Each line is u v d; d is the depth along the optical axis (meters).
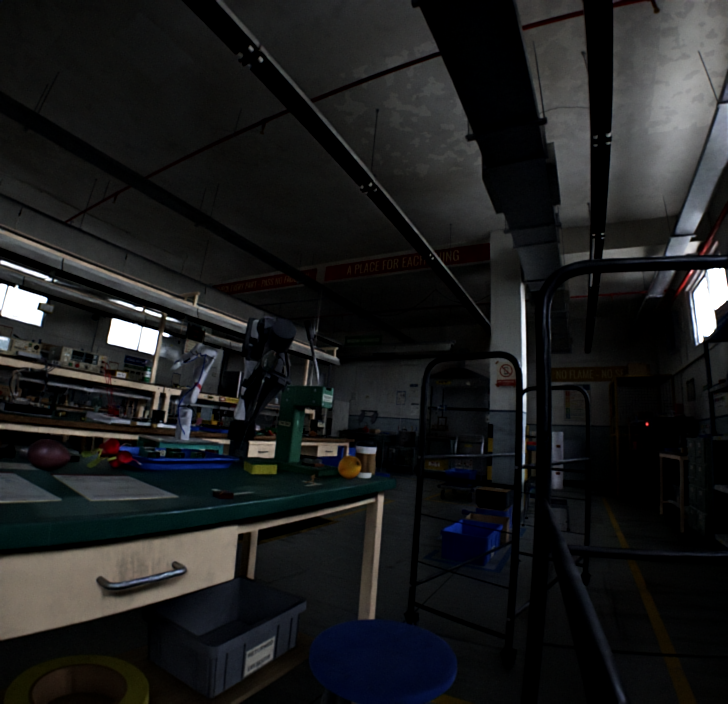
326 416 9.269
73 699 0.662
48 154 3.658
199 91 2.908
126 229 5.400
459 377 8.107
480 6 1.520
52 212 4.924
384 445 9.224
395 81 2.755
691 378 4.823
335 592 1.962
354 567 2.377
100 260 4.116
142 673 0.742
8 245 2.078
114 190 4.377
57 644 1.079
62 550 0.403
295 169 3.901
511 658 1.279
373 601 1.087
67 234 3.799
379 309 8.394
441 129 3.208
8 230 2.244
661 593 1.939
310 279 5.641
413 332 9.634
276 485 0.866
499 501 3.402
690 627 1.496
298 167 3.867
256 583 1.210
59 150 3.602
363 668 0.634
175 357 4.075
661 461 4.462
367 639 0.742
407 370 9.449
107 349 7.710
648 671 1.196
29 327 6.313
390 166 3.759
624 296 6.459
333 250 5.729
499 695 1.129
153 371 3.517
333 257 5.970
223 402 4.125
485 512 3.424
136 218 5.062
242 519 0.693
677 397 5.571
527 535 3.401
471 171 3.721
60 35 2.295
